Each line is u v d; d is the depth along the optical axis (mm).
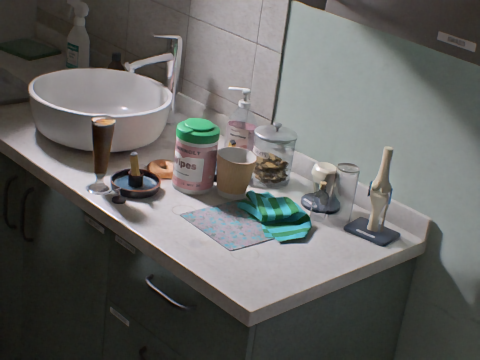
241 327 1919
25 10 3346
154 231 2120
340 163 2241
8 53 3189
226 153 2348
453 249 2202
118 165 2435
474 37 1664
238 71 2628
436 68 2133
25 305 2637
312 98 2445
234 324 1934
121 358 2302
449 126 2139
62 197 2358
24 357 2710
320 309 2057
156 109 2458
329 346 2148
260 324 1917
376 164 2327
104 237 2246
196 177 2301
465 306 2210
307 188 2445
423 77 2166
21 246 2581
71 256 2385
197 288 1972
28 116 2676
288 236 2165
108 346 2338
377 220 2219
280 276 1999
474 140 2096
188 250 2056
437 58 2126
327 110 2414
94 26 3119
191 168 2291
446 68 2113
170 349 2132
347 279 2063
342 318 2139
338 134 2402
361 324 2212
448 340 2269
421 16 1740
